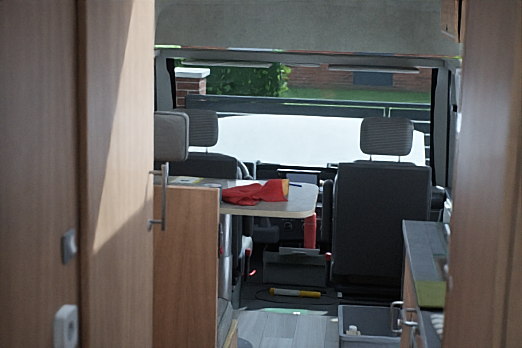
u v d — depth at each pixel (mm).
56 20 1632
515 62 1110
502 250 1157
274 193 4090
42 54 1568
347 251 4704
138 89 2185
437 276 2478
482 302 1267
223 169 4601
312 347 4355
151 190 2381
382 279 4828
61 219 1716
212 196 3099
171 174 4644
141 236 2293
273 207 3905
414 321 2541
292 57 5160
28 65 1504
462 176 1570
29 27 1500
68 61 1711
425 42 5406
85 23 1746
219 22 5513
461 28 3719
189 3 5510
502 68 1193
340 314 4166
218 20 5512
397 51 5433
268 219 5539
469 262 1424
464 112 1587
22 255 1520
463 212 1532
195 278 3163
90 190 1826
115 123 1991
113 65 1951
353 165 4518
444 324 1913
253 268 5850
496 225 1179
